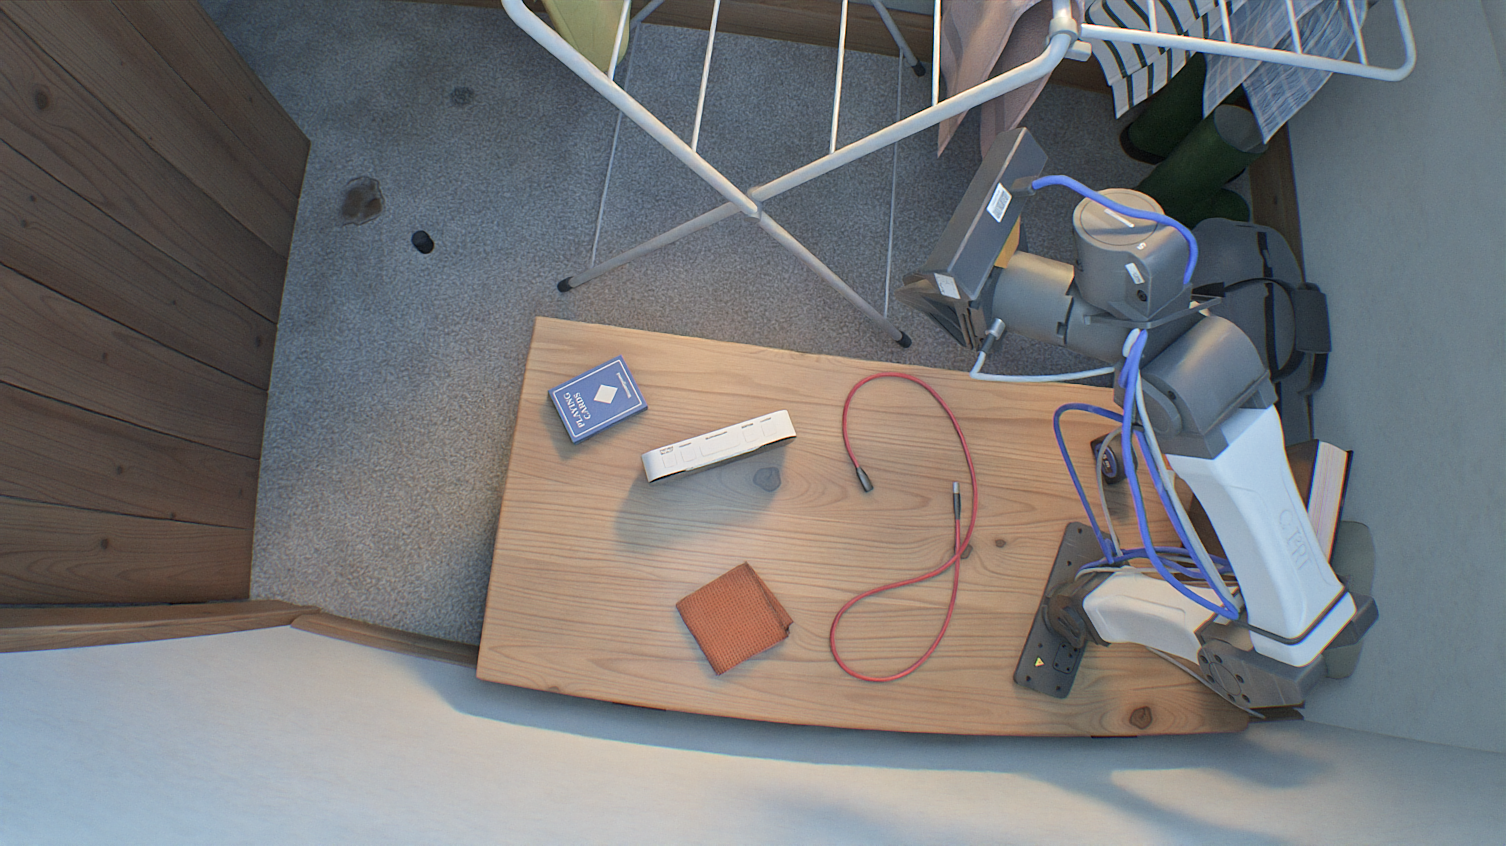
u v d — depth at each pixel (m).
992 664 0.920
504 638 0.904
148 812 0.402
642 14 1.600
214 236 1.247
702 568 0.941
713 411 0.995
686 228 1.190
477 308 1.530
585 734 0.914
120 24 0.953
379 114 1.638
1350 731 1.086
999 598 0.944
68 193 0.879
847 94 1.699
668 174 1.627
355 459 1.435
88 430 0.922
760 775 0.827
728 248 1.589
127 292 1.014
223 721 0.638
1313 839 0.580
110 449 0.968
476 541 1.406
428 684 1.032
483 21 1.712
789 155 1.652
